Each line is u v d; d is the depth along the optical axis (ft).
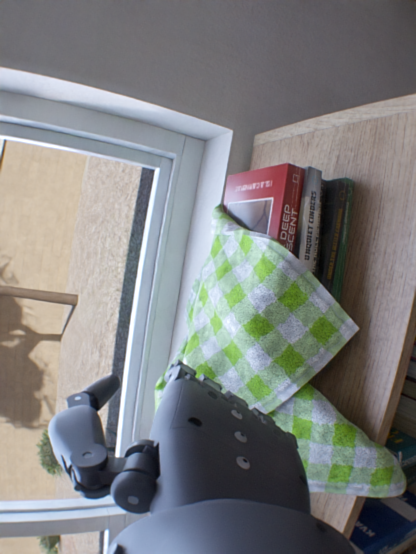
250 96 1.757
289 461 0.512
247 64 1.715
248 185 1.230
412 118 0.989
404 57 2.322
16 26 1.172
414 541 1.691
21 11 1.164
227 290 1.179
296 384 1.031
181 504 0.345
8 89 1.427
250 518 0.258
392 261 1.039
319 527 0.272
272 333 1.065
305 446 1.040
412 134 0.990
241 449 0.467
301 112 1.927
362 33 2.075
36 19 1.204
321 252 1.171
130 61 1.439
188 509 0.276
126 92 1.462
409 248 0.990
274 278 1.060
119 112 1.683
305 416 1.047
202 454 0.409
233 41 1.653
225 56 1.649
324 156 1.324
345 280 1.195
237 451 0.456
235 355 1.132
